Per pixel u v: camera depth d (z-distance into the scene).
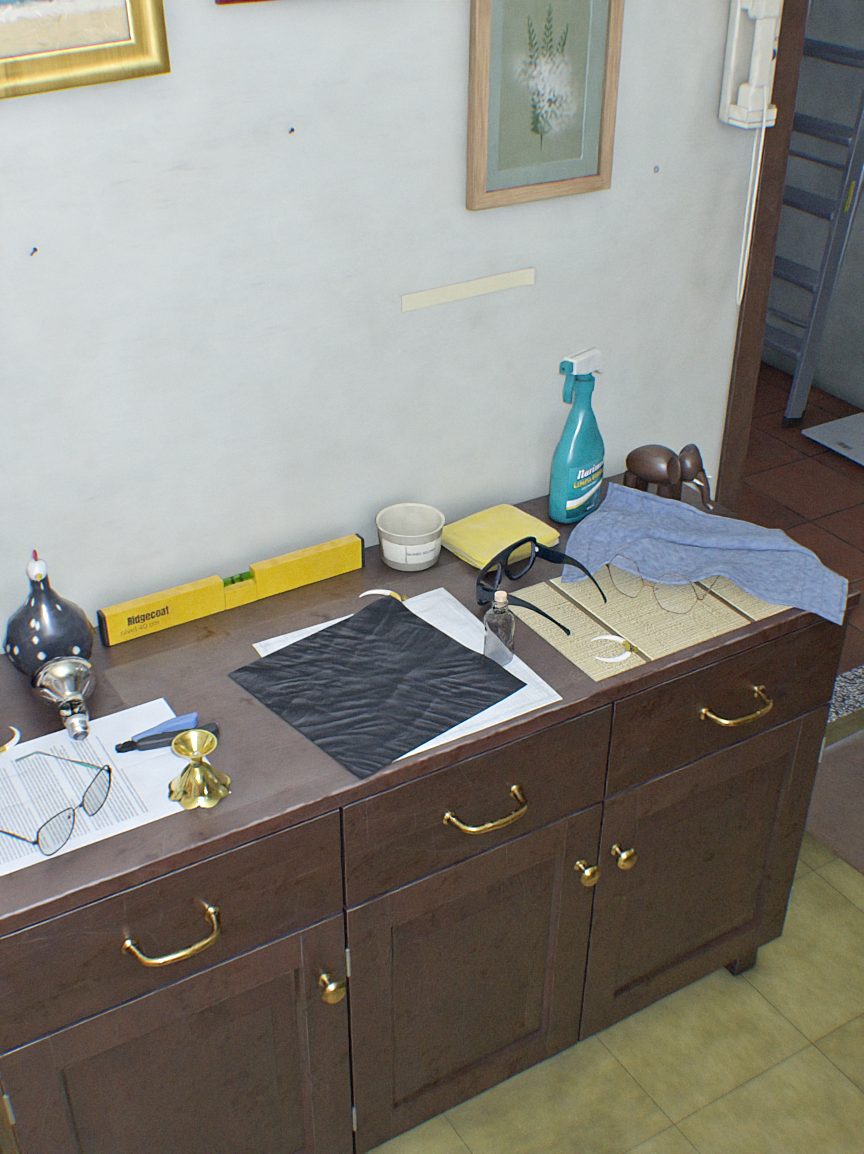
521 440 2.068
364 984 1.713
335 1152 1.856
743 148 2.032
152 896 1.444
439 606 1.852
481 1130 2.046
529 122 1.797
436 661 1.736
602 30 1.788
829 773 2.783
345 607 1.851
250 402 1.780
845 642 3.210
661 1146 2.022
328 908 1.607
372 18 1.618
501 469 2.073
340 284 1.769
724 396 2.267
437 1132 2.042
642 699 1.744
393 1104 1.880
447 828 1.655
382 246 1.776
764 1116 2.068
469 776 1.631
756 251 2.133
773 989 2.289
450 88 1.719
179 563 1.838
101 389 1.657
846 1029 2.214
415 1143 2.025
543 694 1.678
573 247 1.947
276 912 1.561
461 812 1.655
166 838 1.449
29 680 1.696
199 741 1.502
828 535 3.661
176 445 1.750
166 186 1.580
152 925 1.464
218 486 1.814
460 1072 1.939
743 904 2.142
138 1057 1.556
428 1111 1.933
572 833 1.800
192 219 1.616
